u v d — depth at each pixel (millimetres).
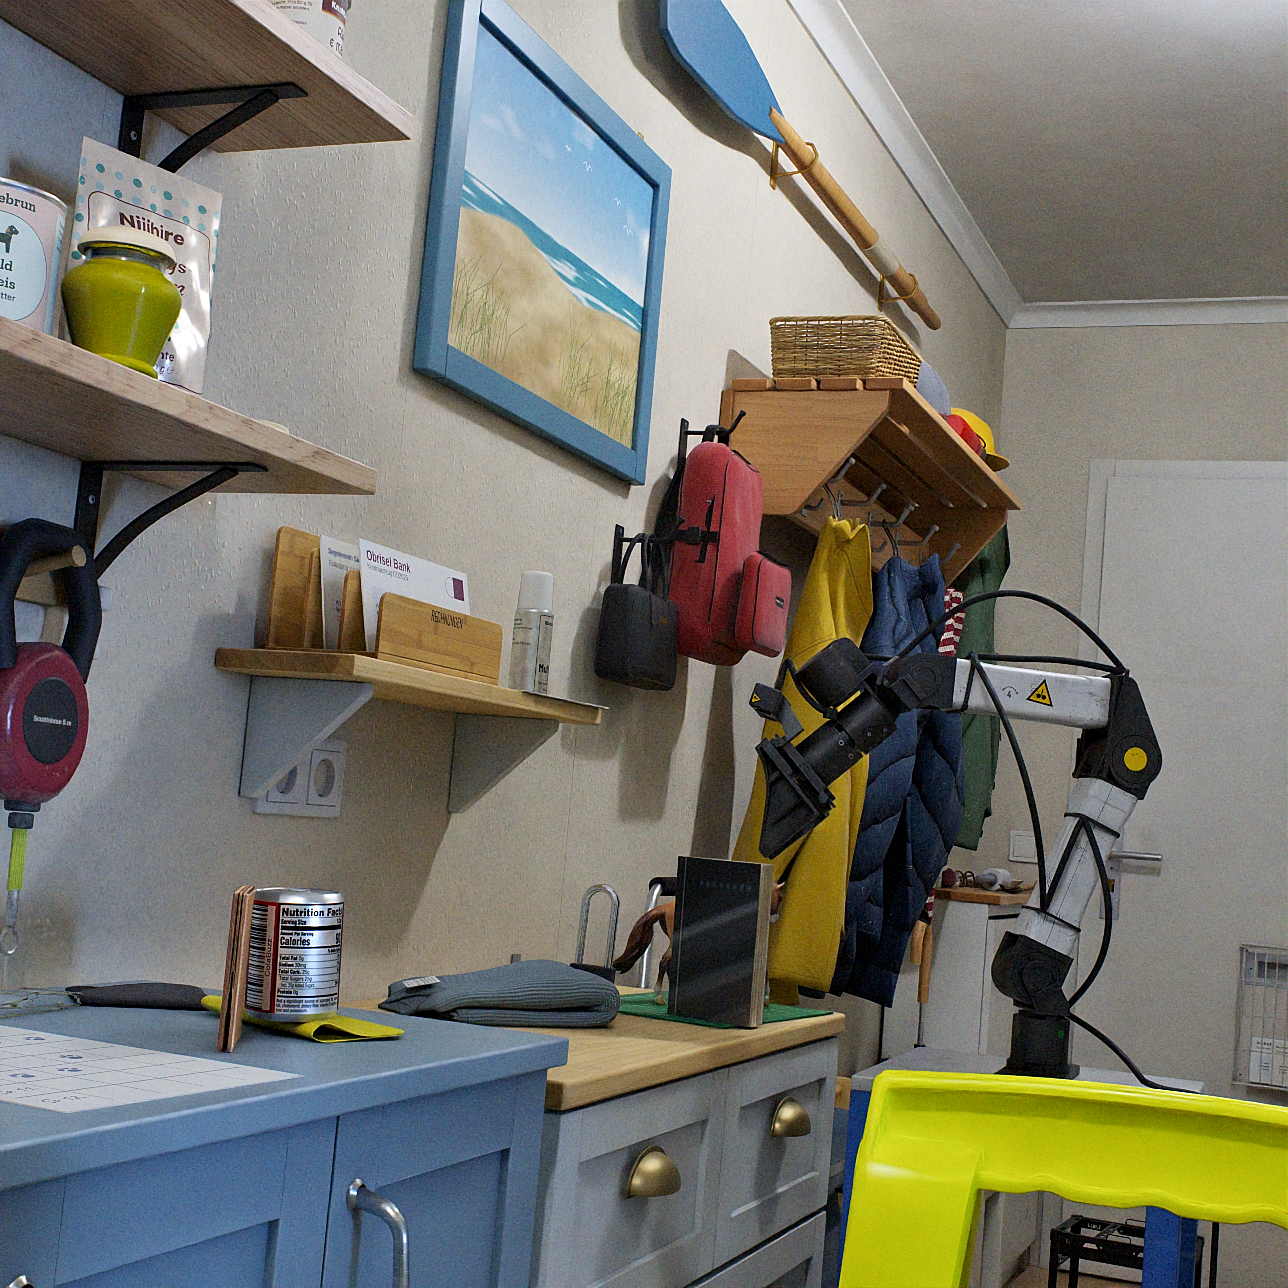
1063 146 3800
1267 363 4707
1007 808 4816
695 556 2620
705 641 2621
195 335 1430
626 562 2498
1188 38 3255
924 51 3402
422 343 1996
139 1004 1404
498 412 2180
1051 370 4912
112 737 1559
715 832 2978
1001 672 2051
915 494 3651
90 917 1542
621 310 2497
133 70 1477
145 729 1600
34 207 1252
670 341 2702
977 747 3797
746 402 2905
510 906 2287
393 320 1961
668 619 2533
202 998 1426
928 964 3782
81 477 1503
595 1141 1560
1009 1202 4246
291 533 1760
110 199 1383
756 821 2816
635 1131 1644
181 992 1442
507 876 2276
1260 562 4616
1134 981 4608
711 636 2621
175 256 1427
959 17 3250
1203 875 4577
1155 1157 602
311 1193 1129
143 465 1483
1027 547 4879
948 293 4323
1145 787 2050
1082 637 4781
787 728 2055
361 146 1886
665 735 2753
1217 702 4614
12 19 1396
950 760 3317
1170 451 4771
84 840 1531
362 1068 1194
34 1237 896
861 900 3040
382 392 1946
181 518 1634
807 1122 2053
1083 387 4875
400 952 2035
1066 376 4895
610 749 2560
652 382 2586
